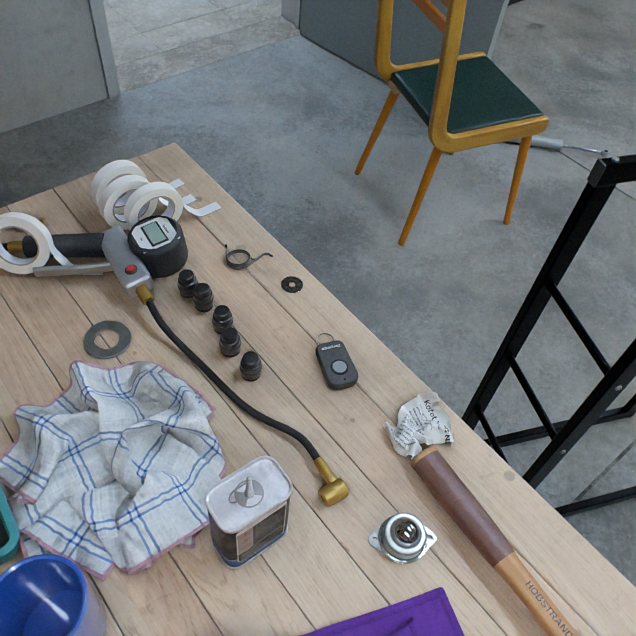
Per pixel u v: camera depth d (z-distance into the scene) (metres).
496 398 1.817
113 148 2.400
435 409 0.731
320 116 2.636
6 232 0.865
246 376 0.733
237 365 0.757
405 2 2.526
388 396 0.745
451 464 0.696
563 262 1.068
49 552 0.605
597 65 3.085
